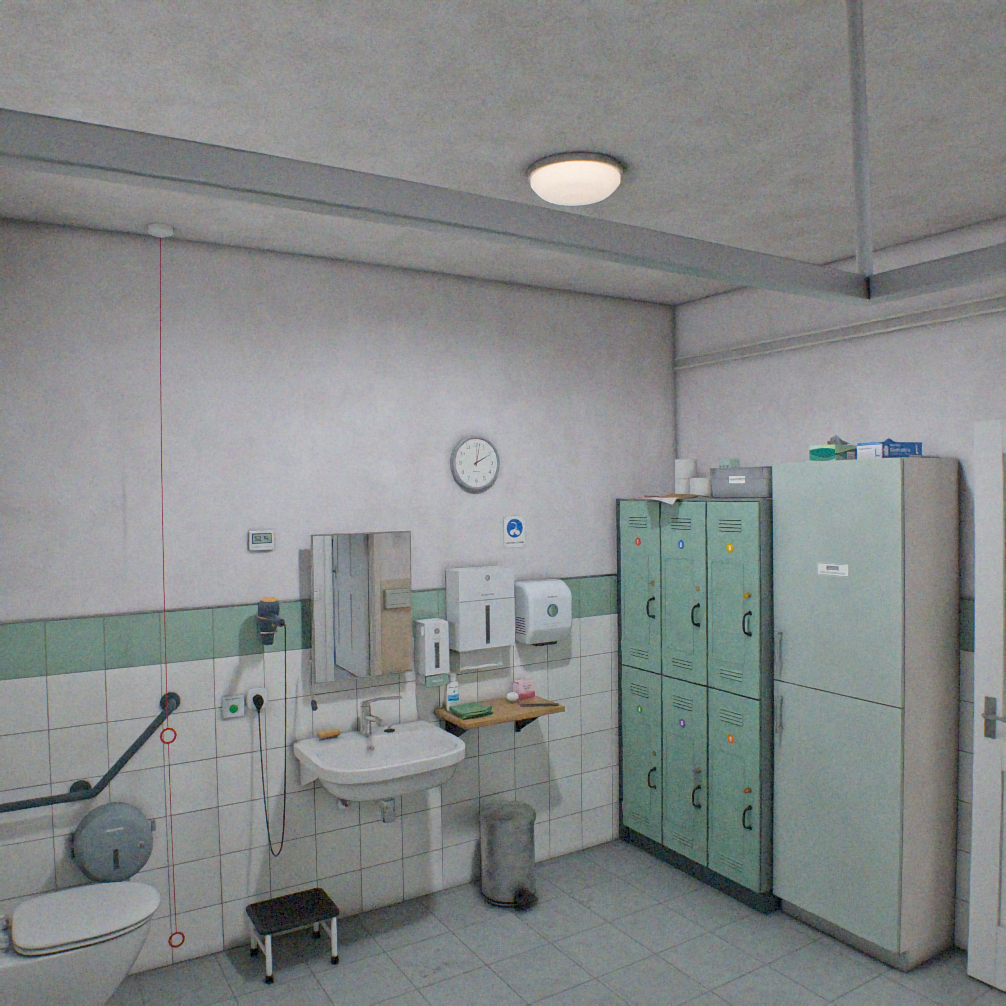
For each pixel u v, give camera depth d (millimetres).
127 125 2166
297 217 2960
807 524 3318
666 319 4496
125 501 3081
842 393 3619
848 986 2935
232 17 1678
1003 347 3008
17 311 2888
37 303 2922
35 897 2681
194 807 3197
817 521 3276
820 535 3265
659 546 3967
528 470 4025
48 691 2932
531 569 4034
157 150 458
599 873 3915
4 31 1684
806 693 3330
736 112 2159
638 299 4347
